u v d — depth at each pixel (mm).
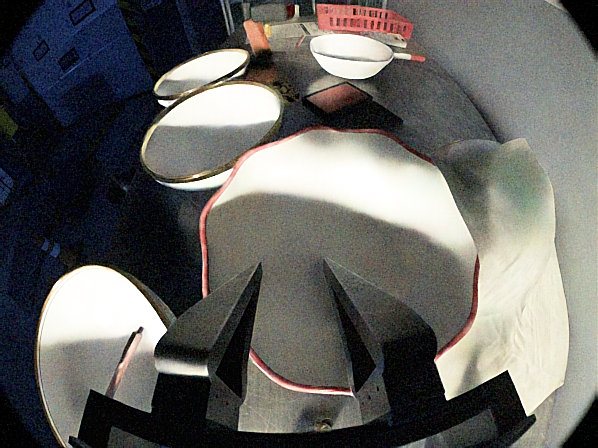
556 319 160
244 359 88
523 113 248
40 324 110
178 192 293
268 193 231
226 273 177
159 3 1238
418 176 202
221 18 1714
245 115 319
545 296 183
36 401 561
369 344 65
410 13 566
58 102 1840
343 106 334
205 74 406
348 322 99
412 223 221
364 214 247
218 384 58
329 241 236
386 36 519
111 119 1979
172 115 285
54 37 929
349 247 231
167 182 210
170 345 56
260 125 309
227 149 310
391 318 68
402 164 208
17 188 1509
